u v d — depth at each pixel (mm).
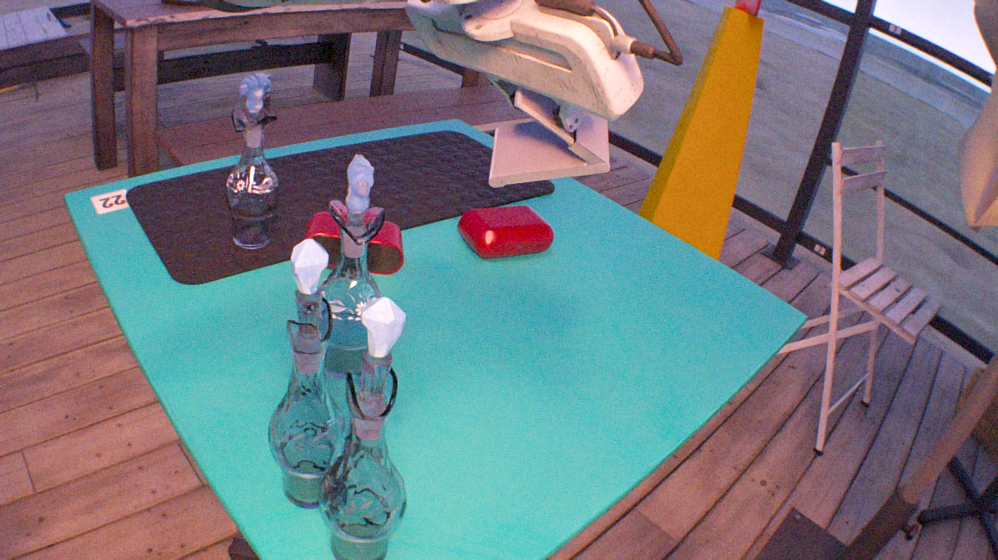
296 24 1990
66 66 3301
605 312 687
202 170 820
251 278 631
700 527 1337
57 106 2877
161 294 580
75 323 1542
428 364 568
